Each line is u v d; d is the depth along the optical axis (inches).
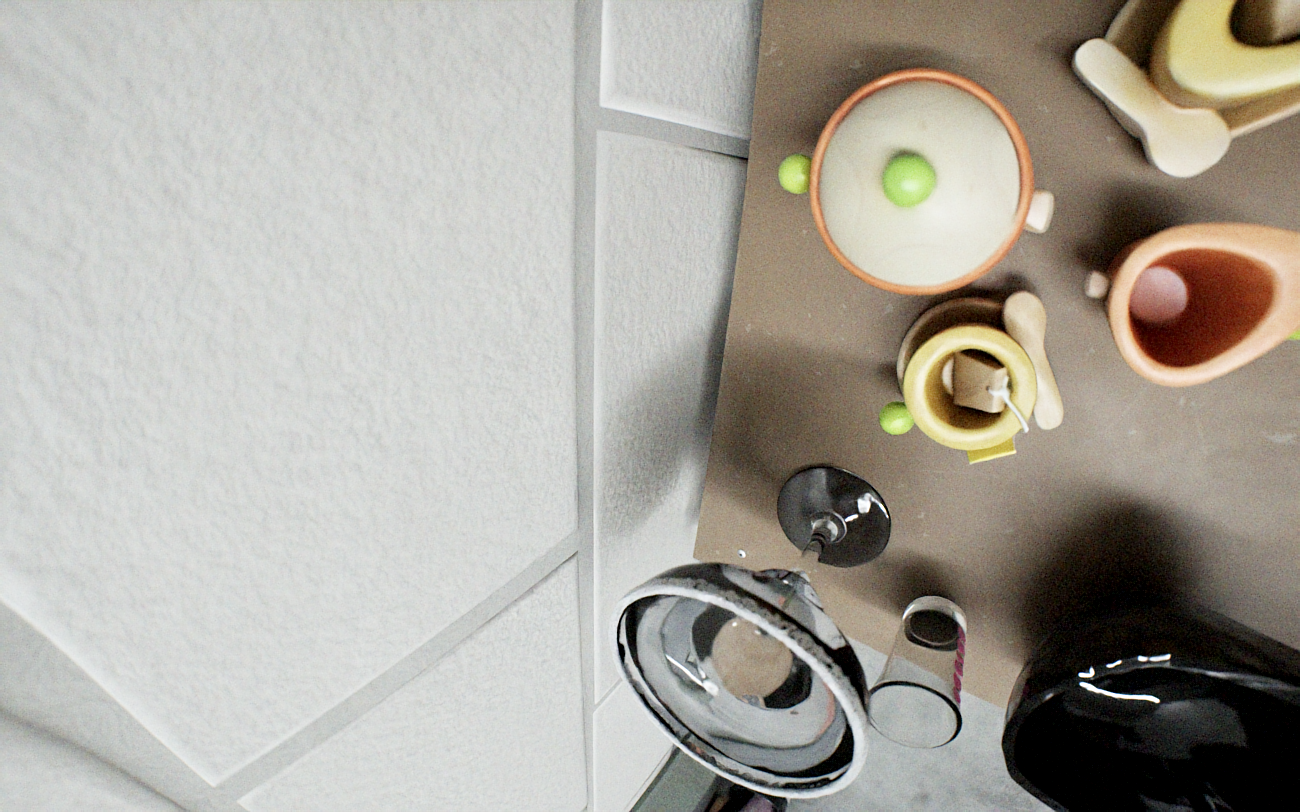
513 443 7.30
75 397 2.78
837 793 65.52
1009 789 45.25
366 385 5.05
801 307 9.44
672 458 12.24
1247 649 4.27
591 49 5.92
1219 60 3.56
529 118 5.54
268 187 3.59
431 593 6.85
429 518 6.39
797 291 9.36
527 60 5.19
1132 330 5.03
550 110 5.74
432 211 4.99
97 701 3.32
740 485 12.05
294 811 5.66
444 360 5.80
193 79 2.75
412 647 6.85
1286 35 3.62
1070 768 6.61
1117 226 5.47
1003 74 5.71
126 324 2.99
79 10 2.19
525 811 12.55
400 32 3.93
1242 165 4.33
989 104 4.38
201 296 3.44
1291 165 4.18
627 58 6.40
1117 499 6.68
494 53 4.82
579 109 6.17
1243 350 4.02
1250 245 3.74
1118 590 6.98
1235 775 5.44
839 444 9.99
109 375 2.97
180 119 2.80
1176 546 6.05
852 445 9.81
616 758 18.03
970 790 49.25
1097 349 6.31
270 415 4.27
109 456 3.11
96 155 2.45
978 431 6.91
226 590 4.30
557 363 7.52
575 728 13.29
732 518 12.61
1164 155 4.36
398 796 7.61
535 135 5.71
